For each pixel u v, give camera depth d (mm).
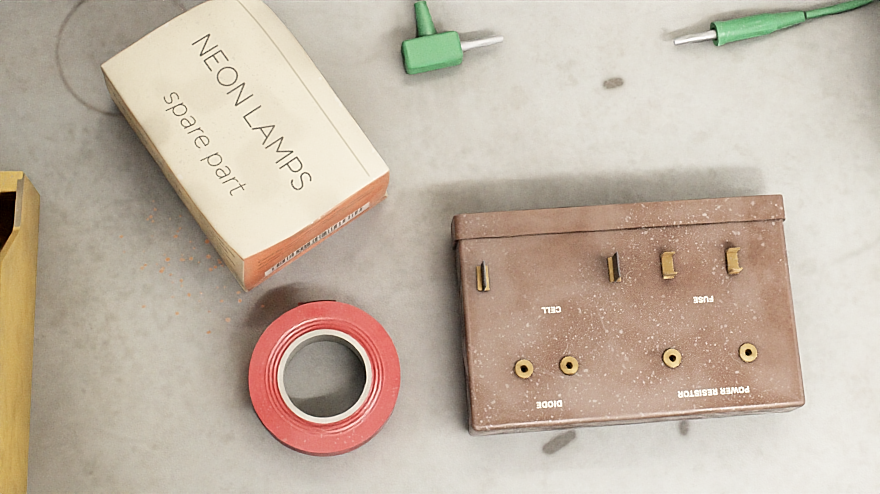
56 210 726
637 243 718
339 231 735
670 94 766
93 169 732
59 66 743
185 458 704
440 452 714
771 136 766
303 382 717
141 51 702
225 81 702
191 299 721
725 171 759
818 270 751
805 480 726
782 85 773
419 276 733
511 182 748
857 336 745
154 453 703
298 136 699
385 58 758
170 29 706
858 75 777
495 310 704
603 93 763
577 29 770
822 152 766
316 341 720
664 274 711
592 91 763
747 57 775
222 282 725
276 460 707
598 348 704
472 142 752
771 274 720
